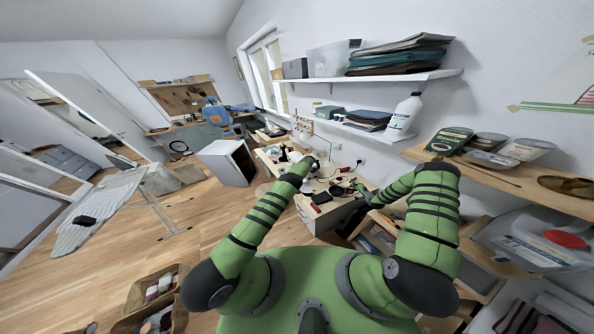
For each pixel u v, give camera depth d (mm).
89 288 1231
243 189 2147
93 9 1298
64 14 1328
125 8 1336
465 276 531
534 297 511
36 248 1611
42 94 3148
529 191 376
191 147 3168
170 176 2202
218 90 3121
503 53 416
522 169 447
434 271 275
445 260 274
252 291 342
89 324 1005
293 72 1005
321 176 1270
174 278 1175
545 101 398
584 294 512
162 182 2057
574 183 355
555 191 366
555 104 388
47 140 2520
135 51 2281
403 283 273
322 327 239
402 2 534
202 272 306
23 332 1033
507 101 450
